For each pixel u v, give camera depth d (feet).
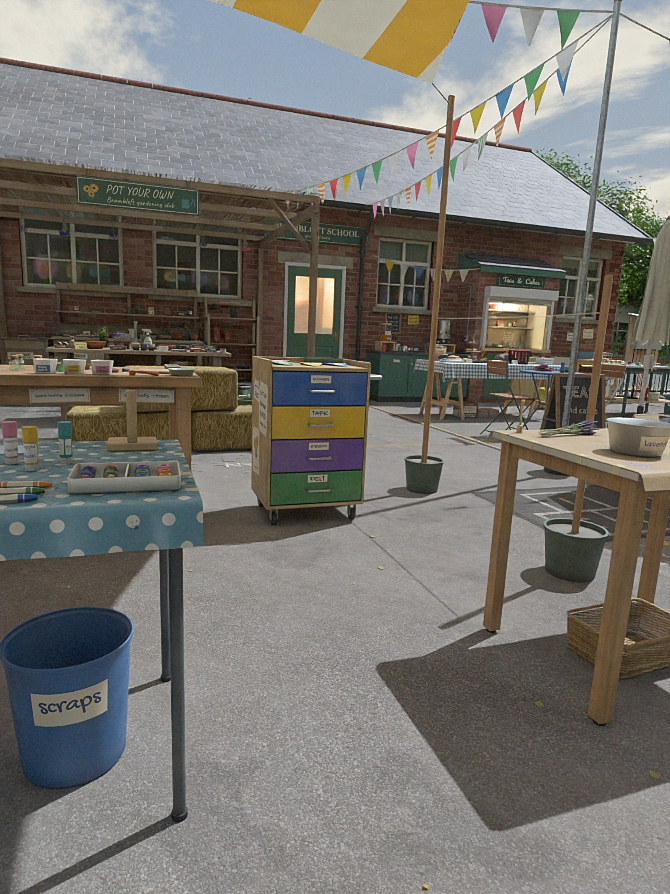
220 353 20.364
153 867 3.583
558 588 7.929
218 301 27.891
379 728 4.942
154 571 7.950
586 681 5.758
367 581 7.906
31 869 3.538
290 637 6.365
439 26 8.895
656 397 28.525
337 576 8.030
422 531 10.056
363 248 29.578
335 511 10.999
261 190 18.850
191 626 6.515
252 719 4.991
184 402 8.667
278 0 8.487
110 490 3.447
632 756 4.727
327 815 4.024
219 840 3.792
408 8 8.448
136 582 7.584
